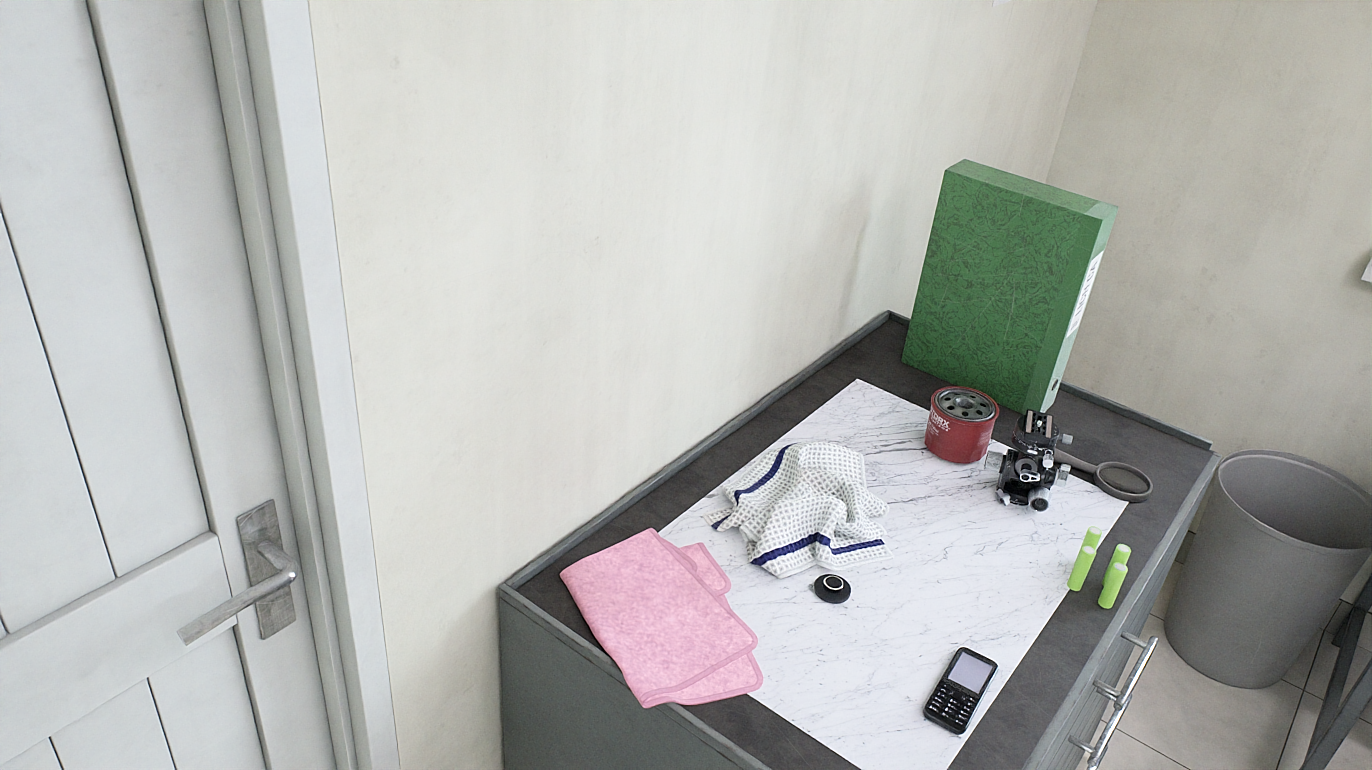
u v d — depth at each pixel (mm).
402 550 1107
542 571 1308
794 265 1581
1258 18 2065
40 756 931
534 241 1078
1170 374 2465
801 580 1330
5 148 711
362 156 861
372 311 938
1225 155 2202
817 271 1655
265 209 843
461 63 906
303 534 1043
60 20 706
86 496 865
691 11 1134
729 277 1436
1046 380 1648
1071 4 2114
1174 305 2394
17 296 756
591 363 1250
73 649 901
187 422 913
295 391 943
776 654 1221
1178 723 2198
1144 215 2356
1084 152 2384
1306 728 2214
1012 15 1883
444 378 1051
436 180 937
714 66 1209
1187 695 2265
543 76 992
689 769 1156
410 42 854
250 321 912
